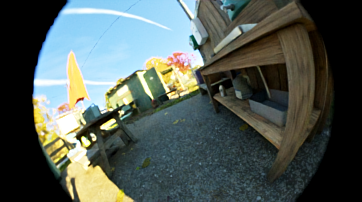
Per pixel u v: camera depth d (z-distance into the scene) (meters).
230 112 1.061
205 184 0.379
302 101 0.074
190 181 0.439
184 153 0.749
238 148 0.530
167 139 1.111
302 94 0.072
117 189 0.400
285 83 0.362
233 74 1.073
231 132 0.734
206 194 0.308
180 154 0.754
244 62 0.260
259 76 0.642
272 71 0.457
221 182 0.349
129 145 1.309
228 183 0.321
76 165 0.780
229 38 0.234
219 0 0.219
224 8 0.235
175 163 0.659
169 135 1.197
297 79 0.078
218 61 0.480
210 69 0.703
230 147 0.582
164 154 0.830
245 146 0.508
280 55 0.106
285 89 0.376
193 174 0.490
